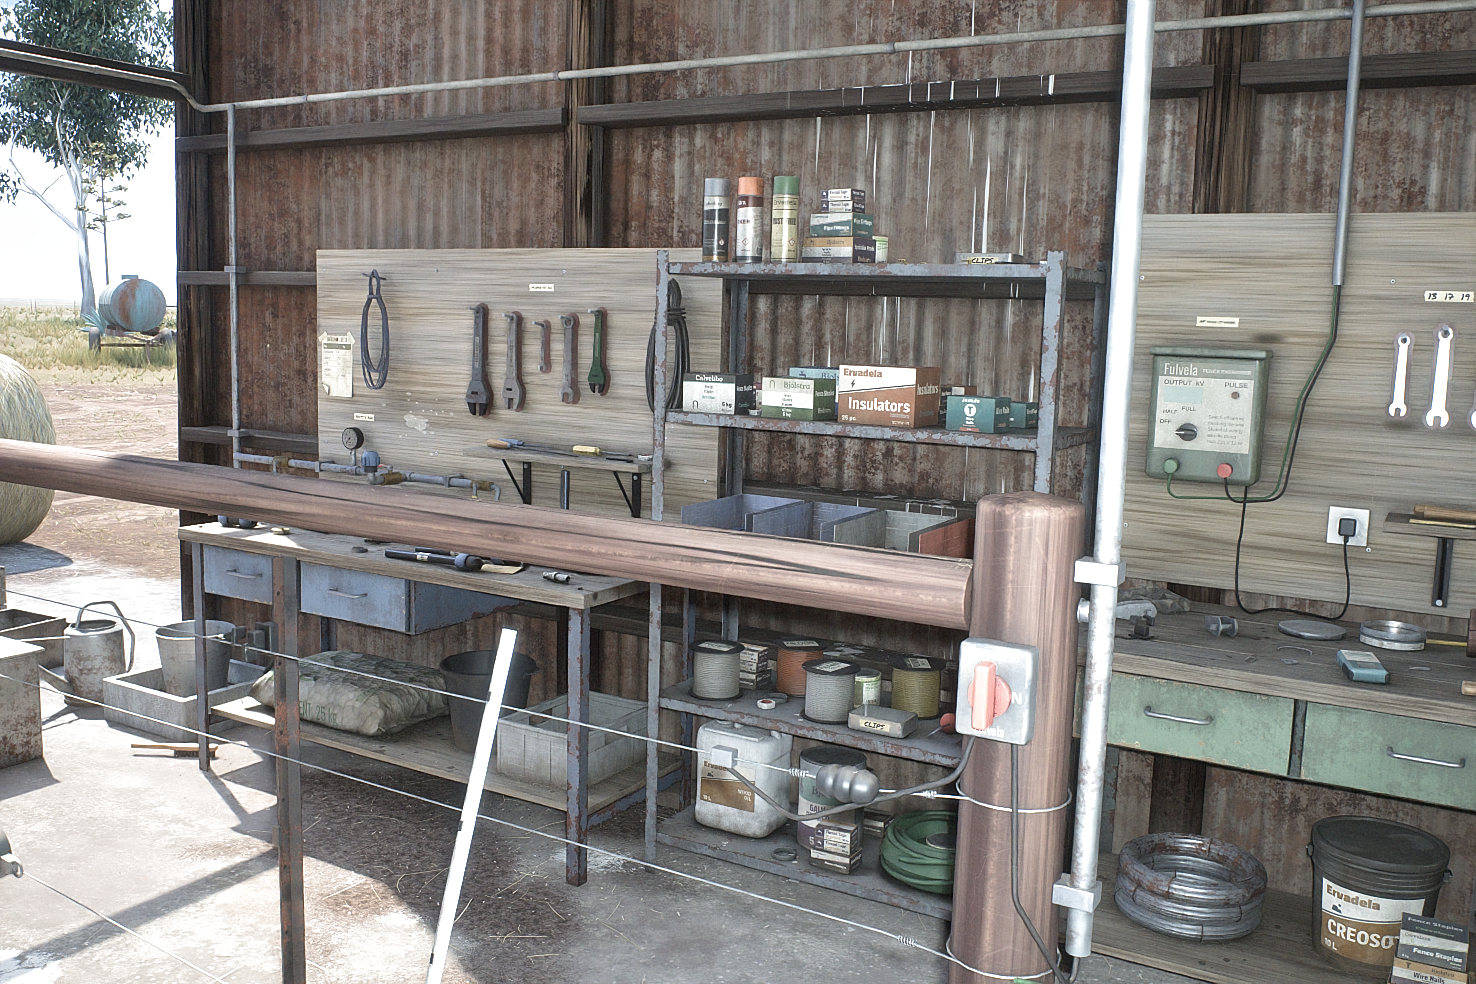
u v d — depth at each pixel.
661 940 3.121
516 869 3.493
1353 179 2.984
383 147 4.490
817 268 3.070
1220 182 3.002
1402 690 2.359
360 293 4.378
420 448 4.308
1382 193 2.962
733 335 3.654
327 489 1.691
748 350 3.854
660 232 3.961
